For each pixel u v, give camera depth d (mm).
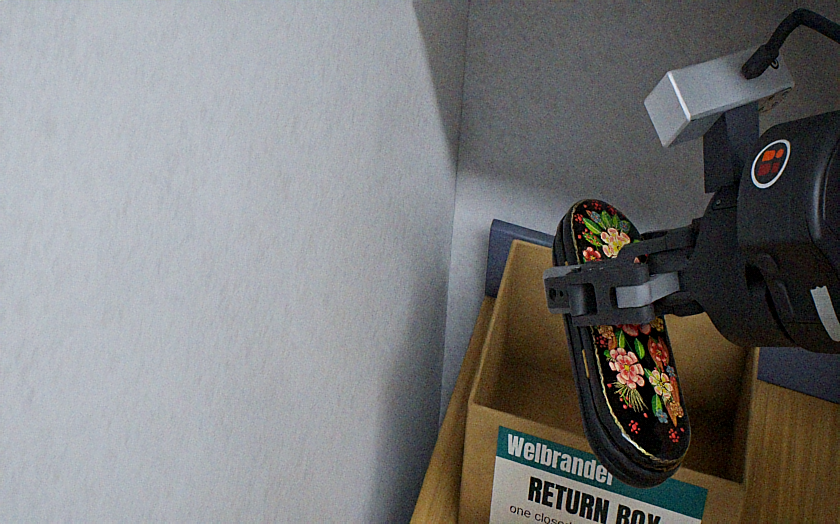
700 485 955
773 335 739
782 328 733
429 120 1075
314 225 815
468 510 1046
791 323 717
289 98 726
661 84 753
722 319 759
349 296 927
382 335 1048
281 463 837
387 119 942
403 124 991
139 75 539
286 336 799
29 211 472
